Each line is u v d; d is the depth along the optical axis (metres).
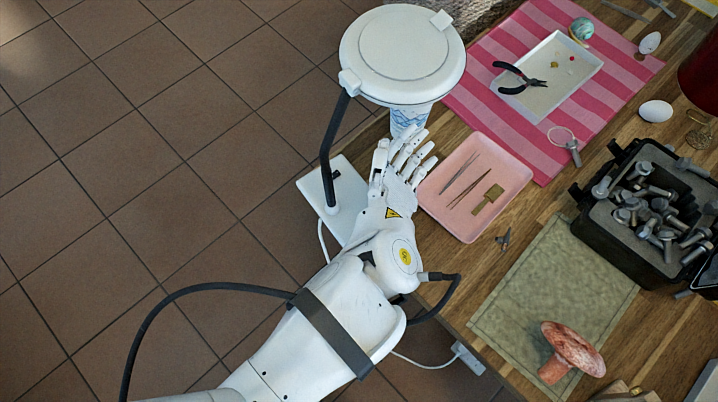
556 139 0.914
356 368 0.452
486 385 1.420
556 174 0.880
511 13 1.051
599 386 0.724
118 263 1.565
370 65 0.539
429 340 1.474
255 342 1.463
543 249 0.813
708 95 0.920
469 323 0.757
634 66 0.995
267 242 1.605
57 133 1.778
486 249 0.816
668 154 0.826
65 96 1.852
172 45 1.972
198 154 1.748
